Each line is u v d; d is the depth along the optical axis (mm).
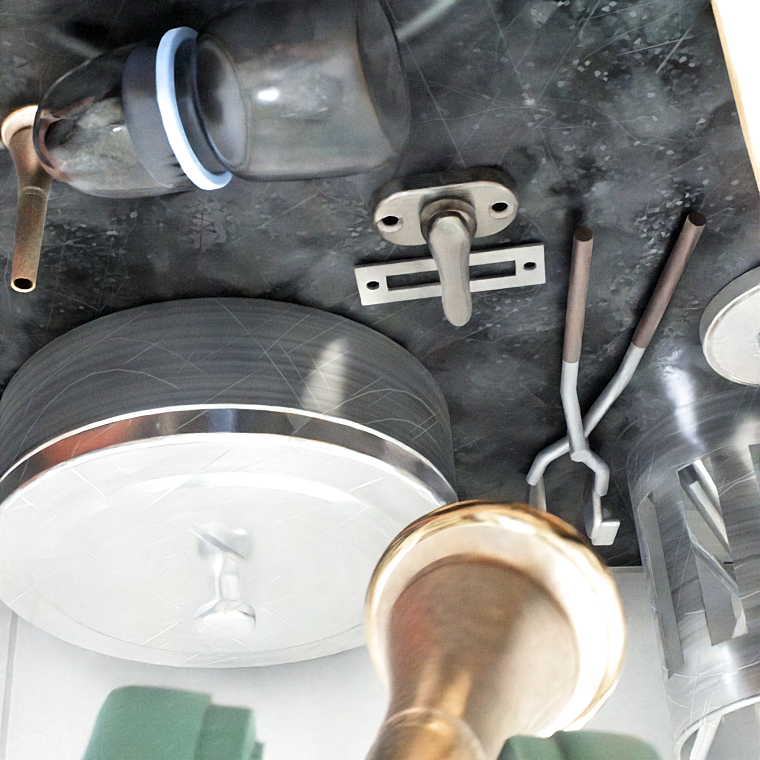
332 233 512
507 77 456
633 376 595
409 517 548
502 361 581
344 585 583
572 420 595
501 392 599
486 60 449
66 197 488
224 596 563
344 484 526
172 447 501
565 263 533
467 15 434
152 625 603
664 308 548
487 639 121
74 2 421
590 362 585
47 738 661
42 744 660
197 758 91
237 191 491
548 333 567
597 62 453
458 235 442
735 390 606
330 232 511
